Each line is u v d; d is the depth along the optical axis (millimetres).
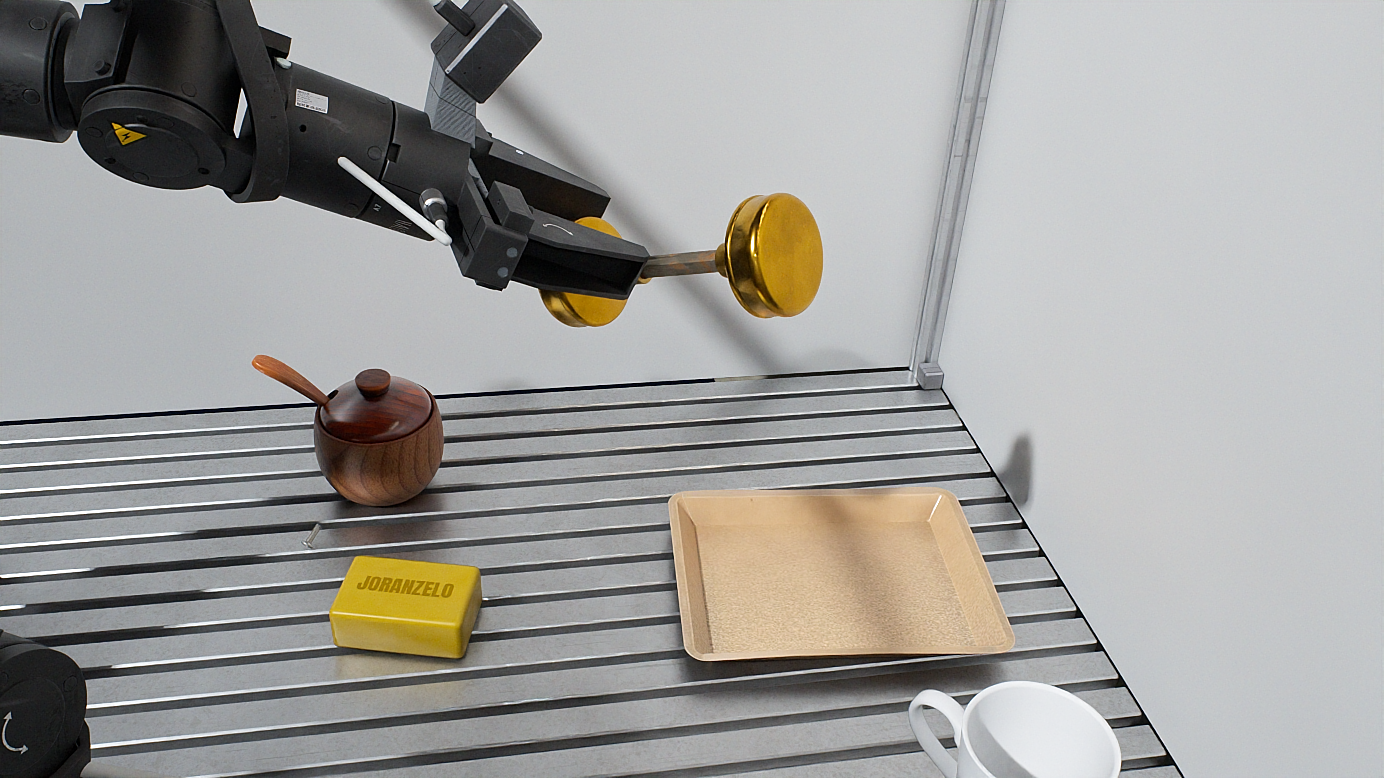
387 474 914
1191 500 746
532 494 974
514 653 833
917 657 847
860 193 1045
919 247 1086
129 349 1004
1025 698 707
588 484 988
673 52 947
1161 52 748
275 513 941
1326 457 625
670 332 1088
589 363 1091
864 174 1035
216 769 743
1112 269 820
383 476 914
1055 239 896
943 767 724
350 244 987
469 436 1037
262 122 513
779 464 1028
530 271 568
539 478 992
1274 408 663
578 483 989
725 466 1019
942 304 1100
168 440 1010
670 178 1006
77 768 477
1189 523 749
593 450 1027
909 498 967
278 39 545
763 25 948
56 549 906
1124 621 833
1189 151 726
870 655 840
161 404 1037
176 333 1004
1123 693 829
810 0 943
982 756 722
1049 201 902
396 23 897
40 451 990
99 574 885
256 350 1025
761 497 956
